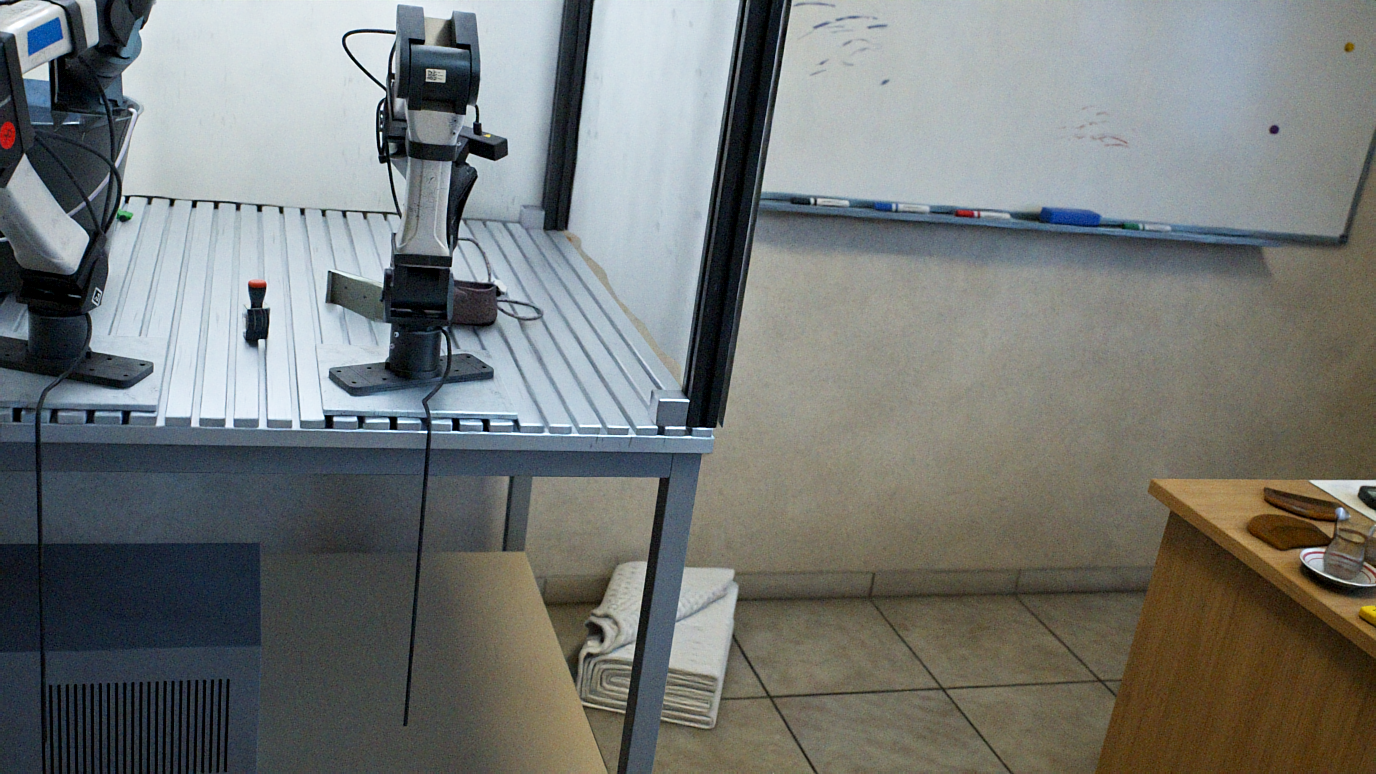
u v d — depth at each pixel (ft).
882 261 9.781
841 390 10.075
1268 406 11.324
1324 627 6.099
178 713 6.109
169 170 7.780
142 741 6.109
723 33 5.857
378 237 7.665
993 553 11.051
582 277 7.490
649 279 6.782
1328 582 6.177
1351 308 11.198
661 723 8.786
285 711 7.059
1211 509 6.873
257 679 6.158
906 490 10.574
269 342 5.841
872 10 9.019
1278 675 6.356
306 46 7.731
